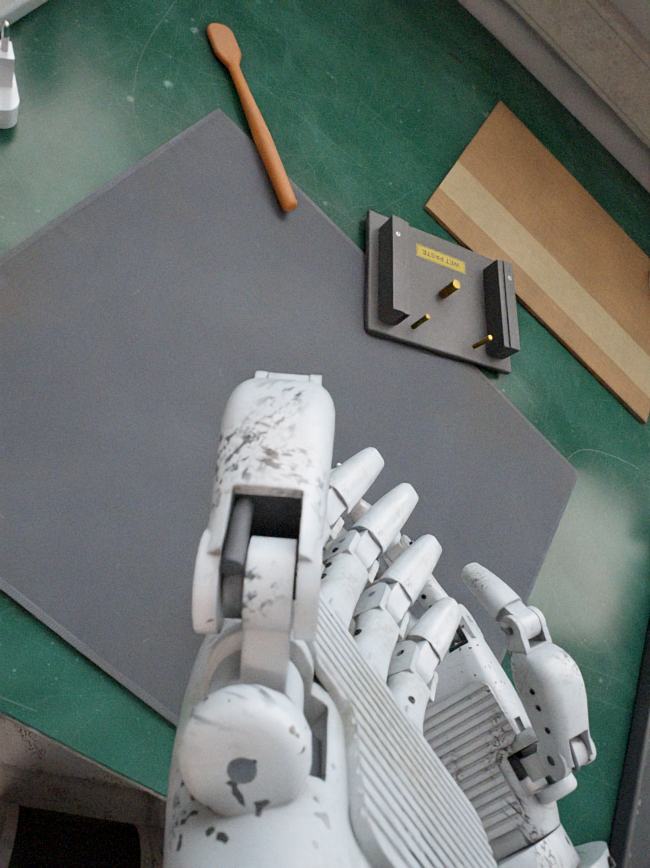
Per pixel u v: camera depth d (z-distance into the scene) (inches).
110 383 13.71
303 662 3.92
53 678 11.64
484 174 22.61
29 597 11.72
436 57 23.74
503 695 10.63
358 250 18.46
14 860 18.44
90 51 16.23
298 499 3.60
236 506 3.55
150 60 17.09
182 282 15.32
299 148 18.78
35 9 15.81
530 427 19.74
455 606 8.59
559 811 16.15
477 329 19.53
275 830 3.00
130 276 14.70
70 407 13.15
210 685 3.57
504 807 9.85
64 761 25.79
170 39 17.67
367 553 8.04
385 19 22.93
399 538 11.71
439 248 19.81
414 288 18.74
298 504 3.62
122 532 12.90
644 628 19.76
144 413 13.88
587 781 16.88
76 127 15.36
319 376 5.11
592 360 22.35
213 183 16.67
